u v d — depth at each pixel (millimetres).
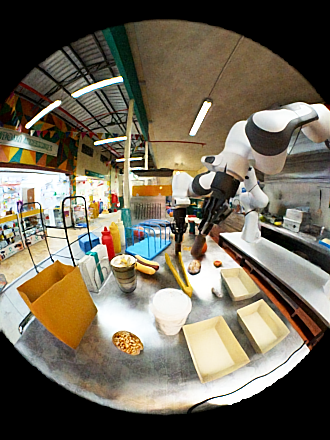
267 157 160
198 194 512
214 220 269
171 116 1666
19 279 758
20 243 1545
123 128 4690
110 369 77
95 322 196
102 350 121
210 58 337
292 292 226
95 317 212
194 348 146
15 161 1060
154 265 431
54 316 98
